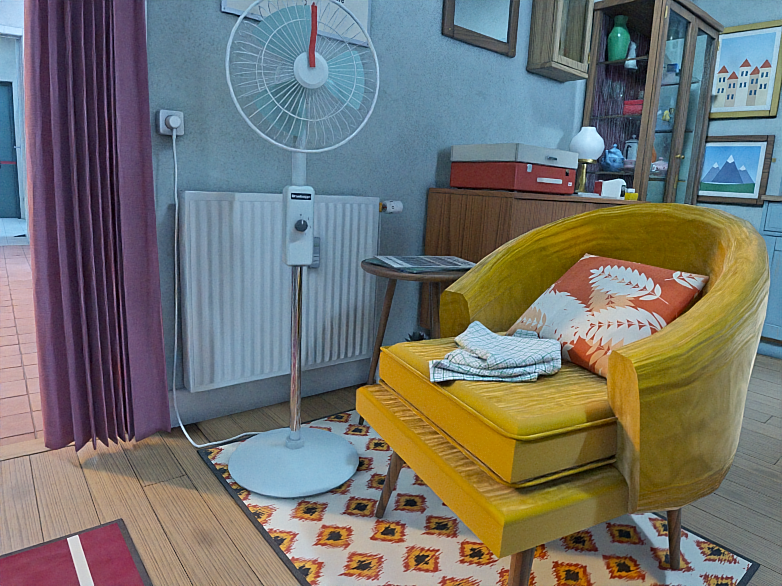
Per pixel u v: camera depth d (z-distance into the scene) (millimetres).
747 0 2973
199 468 1368
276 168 1649
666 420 743
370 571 1026
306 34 1134
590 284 1054
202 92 1458
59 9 1156
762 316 816
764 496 1357
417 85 1940
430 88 1982
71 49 1173
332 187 1794
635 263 1060
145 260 1377
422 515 1218
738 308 758
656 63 2313
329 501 1252
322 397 1878
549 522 724
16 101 7477
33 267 1238
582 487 770
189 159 1473
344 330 1815
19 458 1342
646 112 2372
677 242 1066
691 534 1182
